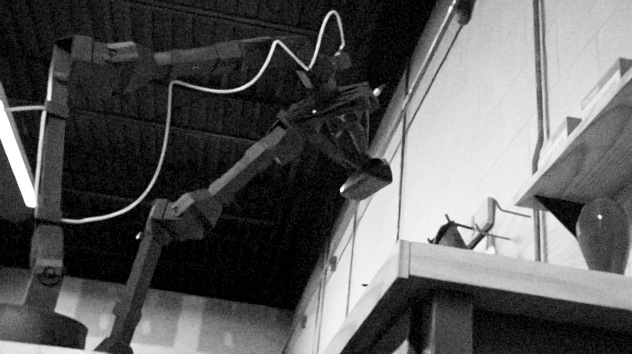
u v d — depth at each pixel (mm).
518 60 2374
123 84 1086
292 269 9057
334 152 1306
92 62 1004
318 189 7674
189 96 6633
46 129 990
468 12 3038
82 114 6186
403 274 722
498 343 772
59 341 840
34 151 7796
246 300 11342
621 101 1291
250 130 7051
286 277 8553
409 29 4157
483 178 2516
